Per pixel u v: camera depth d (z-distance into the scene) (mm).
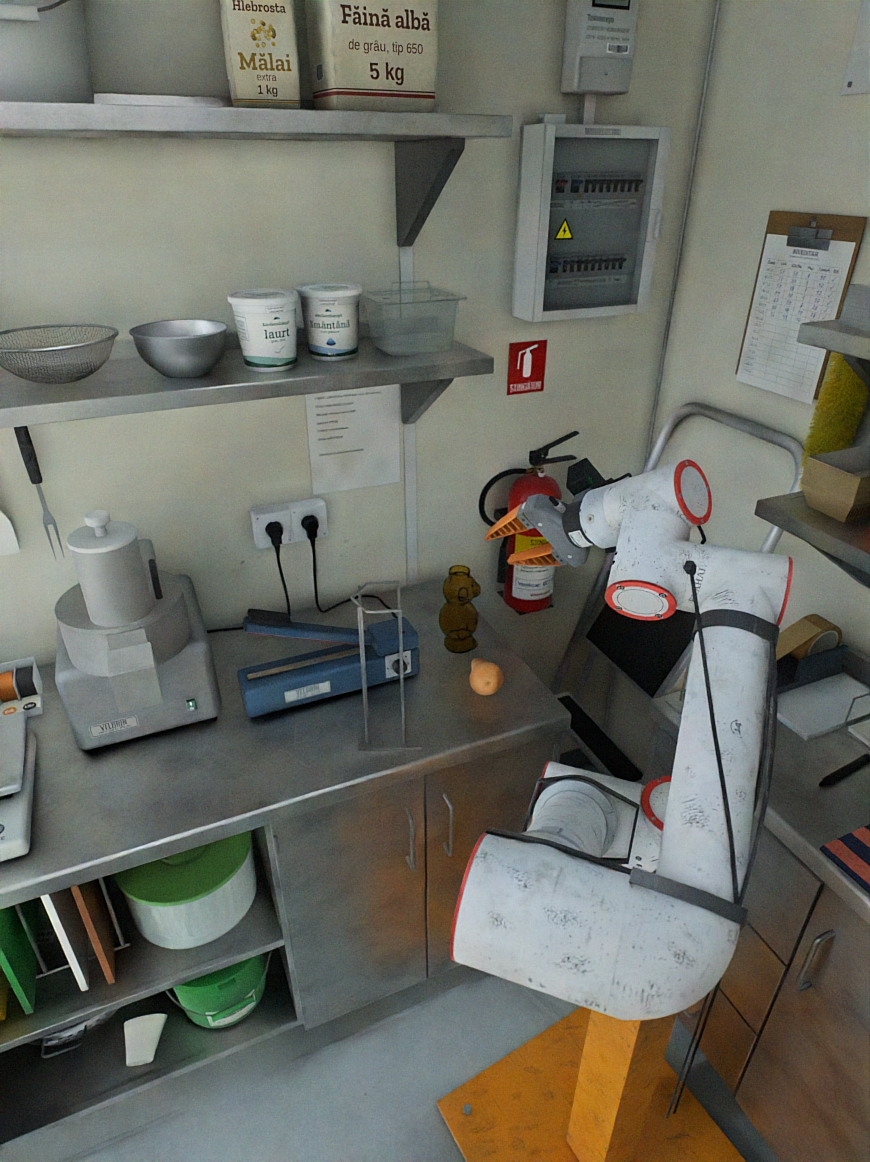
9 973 1253
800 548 1568
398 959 1612
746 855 650
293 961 1474
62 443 1369
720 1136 1546
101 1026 1590
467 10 1305
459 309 1562
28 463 1318
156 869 1408
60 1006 1340
